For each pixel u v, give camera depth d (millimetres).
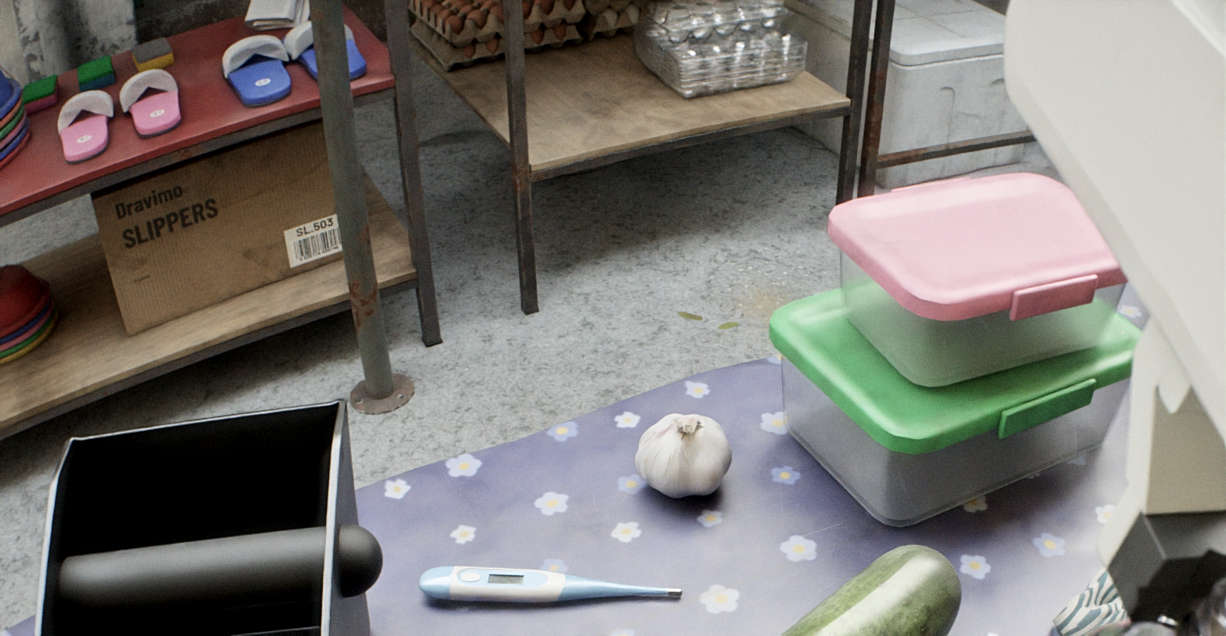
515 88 1767
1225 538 176
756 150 2601
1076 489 692
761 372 746
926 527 661
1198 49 131
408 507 646
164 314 1776
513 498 656
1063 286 588
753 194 2451
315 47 1444
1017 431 628
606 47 2276
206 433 492
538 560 625
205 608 471
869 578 563
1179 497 175
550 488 663
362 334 1809
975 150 2389
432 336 2010
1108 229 159
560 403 1929
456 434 1864
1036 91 171
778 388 736
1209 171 134
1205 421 170
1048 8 163
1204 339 140
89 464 486
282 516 531
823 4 2437
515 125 1815
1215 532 176
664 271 2218
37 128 1571
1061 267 597
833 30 2417
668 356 2031
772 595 619
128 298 1713
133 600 459
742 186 2473
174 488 506
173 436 488
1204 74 131
